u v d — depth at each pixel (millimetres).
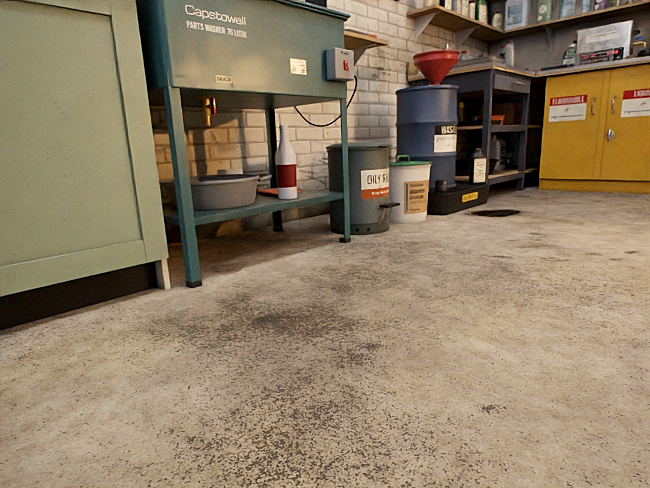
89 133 1106
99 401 746
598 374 760
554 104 3127
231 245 1898
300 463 580
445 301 1133
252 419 678
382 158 1949
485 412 670
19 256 1031
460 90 2833
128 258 1213
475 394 718
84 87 1084
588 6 3258
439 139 2514
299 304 1159
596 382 736
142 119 1190
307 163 2480
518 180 3323
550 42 3557
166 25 1165
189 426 668
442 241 1797
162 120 1834
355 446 608
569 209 2415
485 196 2727
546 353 841
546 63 3623
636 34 3174
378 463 573
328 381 777
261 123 2208
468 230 1987
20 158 1007
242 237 2057
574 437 606
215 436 642
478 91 2921
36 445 640
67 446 635
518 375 769
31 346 975
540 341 891
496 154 3514
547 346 869
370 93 2810
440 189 2406
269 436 637
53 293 1150
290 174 1627
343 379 781
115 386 792
